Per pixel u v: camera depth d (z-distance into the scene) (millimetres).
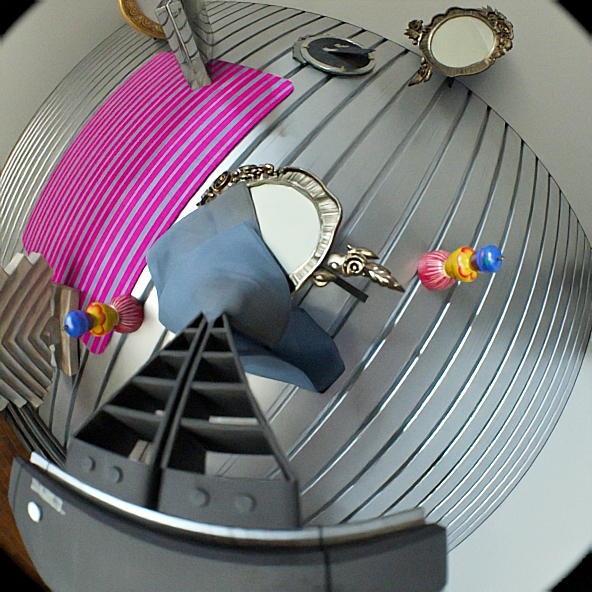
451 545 236
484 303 249
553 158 226
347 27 262
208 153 246
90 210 242
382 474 241
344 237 258
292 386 255
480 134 270
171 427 55
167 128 247
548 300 252
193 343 83
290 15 262
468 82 248
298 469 240
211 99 249
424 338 256
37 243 239
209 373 84
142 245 242
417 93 258
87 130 246
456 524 238
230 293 108
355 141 261
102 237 241
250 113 249
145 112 247
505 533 164
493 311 249
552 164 238
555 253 257
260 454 68
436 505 246
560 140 181
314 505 238
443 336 247
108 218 242
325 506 244
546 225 257
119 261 241
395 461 242
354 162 251
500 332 249
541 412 247
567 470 143
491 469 243
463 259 180
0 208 241
